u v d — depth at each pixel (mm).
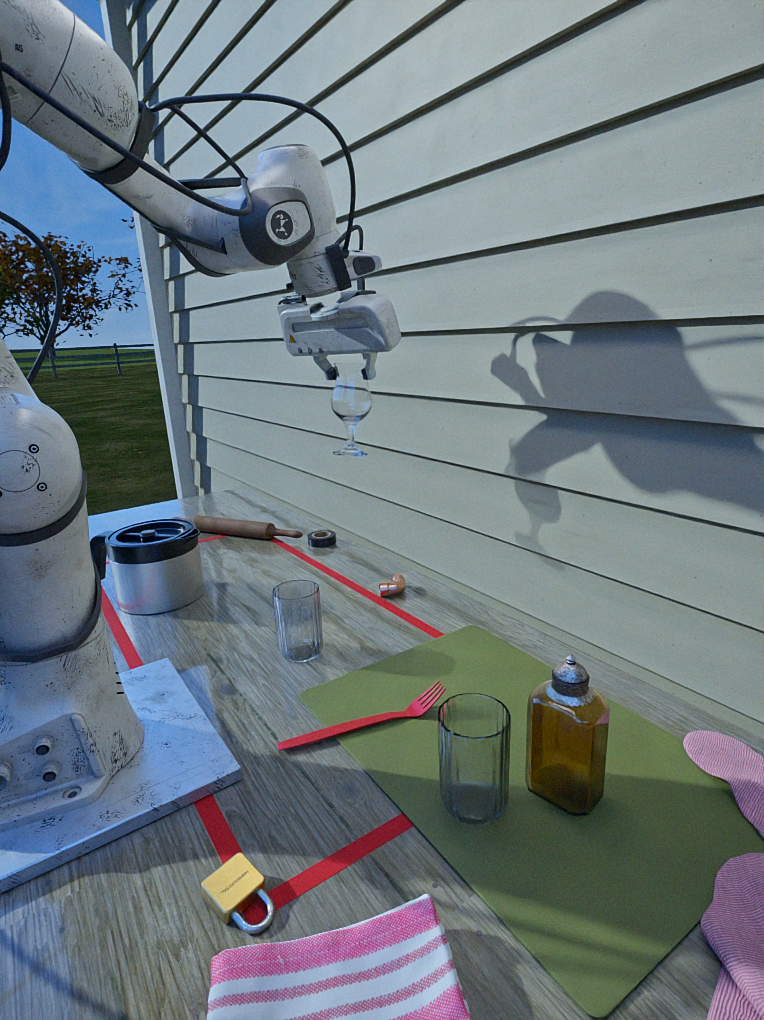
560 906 454
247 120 1422
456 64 858
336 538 1307
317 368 1387
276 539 1319
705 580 709
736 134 589
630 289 711
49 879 502
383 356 1164
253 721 696
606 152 705
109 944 445
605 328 757
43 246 591
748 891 452
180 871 504
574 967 411
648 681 812
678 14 611
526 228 814
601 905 453
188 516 1525
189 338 2105
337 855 511
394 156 1015
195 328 2040
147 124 630
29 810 544
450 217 935
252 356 1692
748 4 558
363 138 1069
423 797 567
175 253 2060
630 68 658
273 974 401
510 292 865
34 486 448
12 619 527
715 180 609
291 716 702
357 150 1103
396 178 1017
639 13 644
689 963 413
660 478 729
